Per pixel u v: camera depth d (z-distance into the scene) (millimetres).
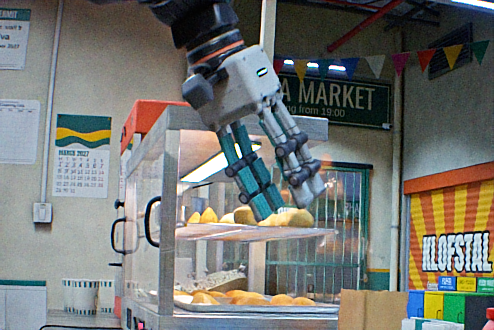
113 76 3428
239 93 788
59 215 3343
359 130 9732
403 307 1359
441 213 8943
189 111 1498
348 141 9676
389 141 9888
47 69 3309
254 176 870
